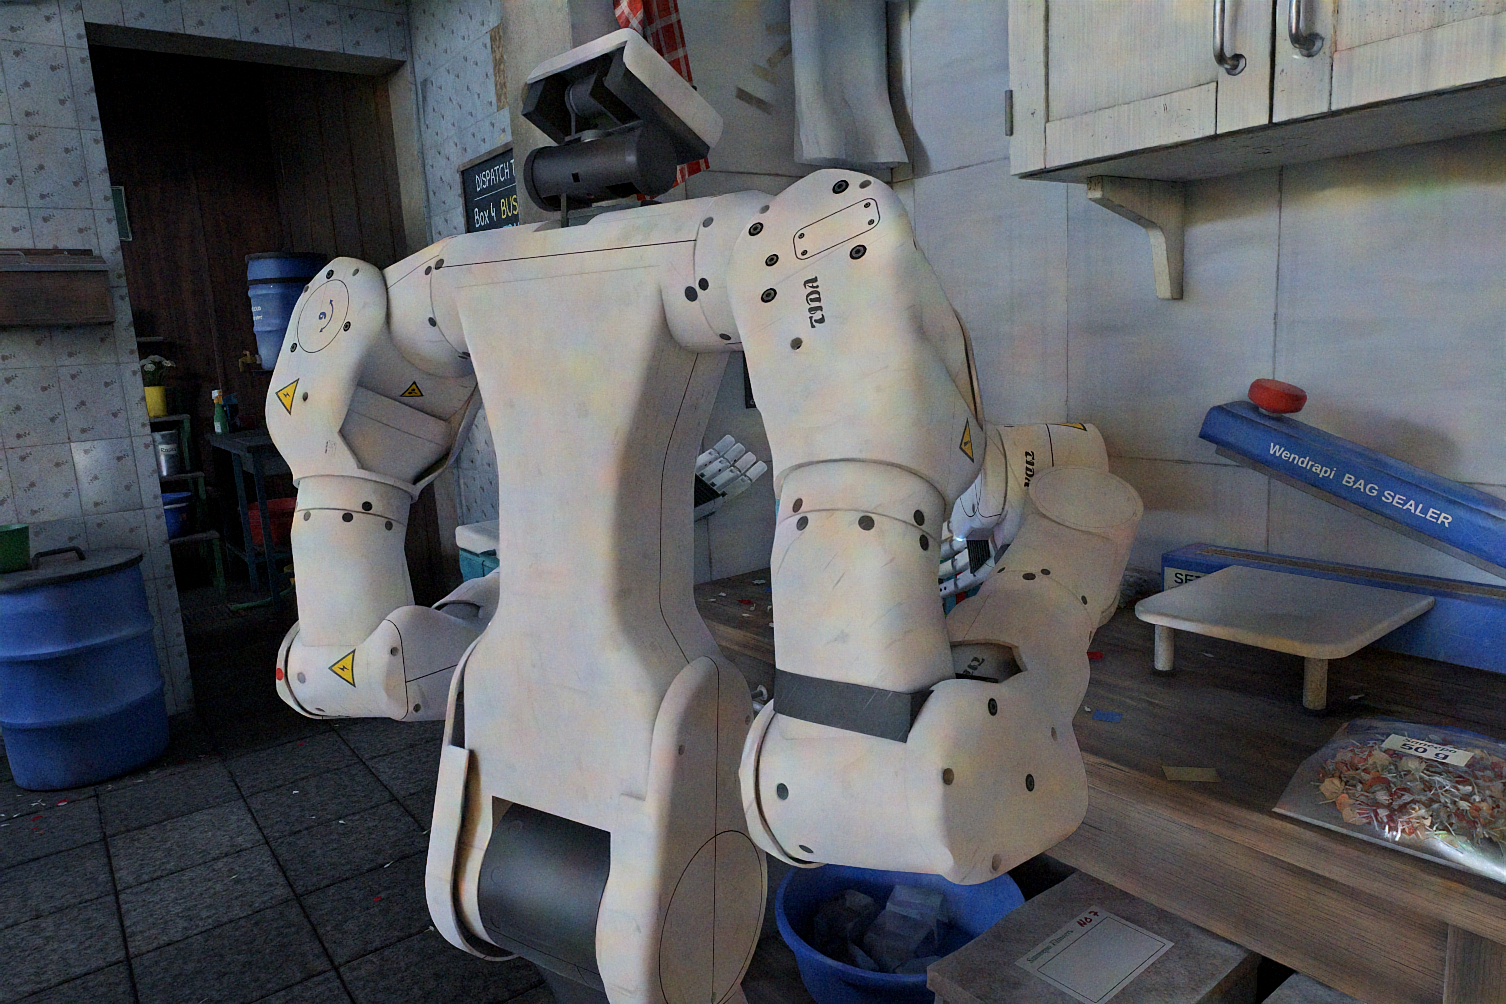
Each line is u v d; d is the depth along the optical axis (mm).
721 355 689
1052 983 1108
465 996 1667
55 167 2762
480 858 714
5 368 2741
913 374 463
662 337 627
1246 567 1089
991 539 759
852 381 469
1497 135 992
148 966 1801
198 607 4438
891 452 468
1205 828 738
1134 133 1001
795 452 489
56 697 2527
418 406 809
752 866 714
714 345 632
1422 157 1047
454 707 732
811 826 460
